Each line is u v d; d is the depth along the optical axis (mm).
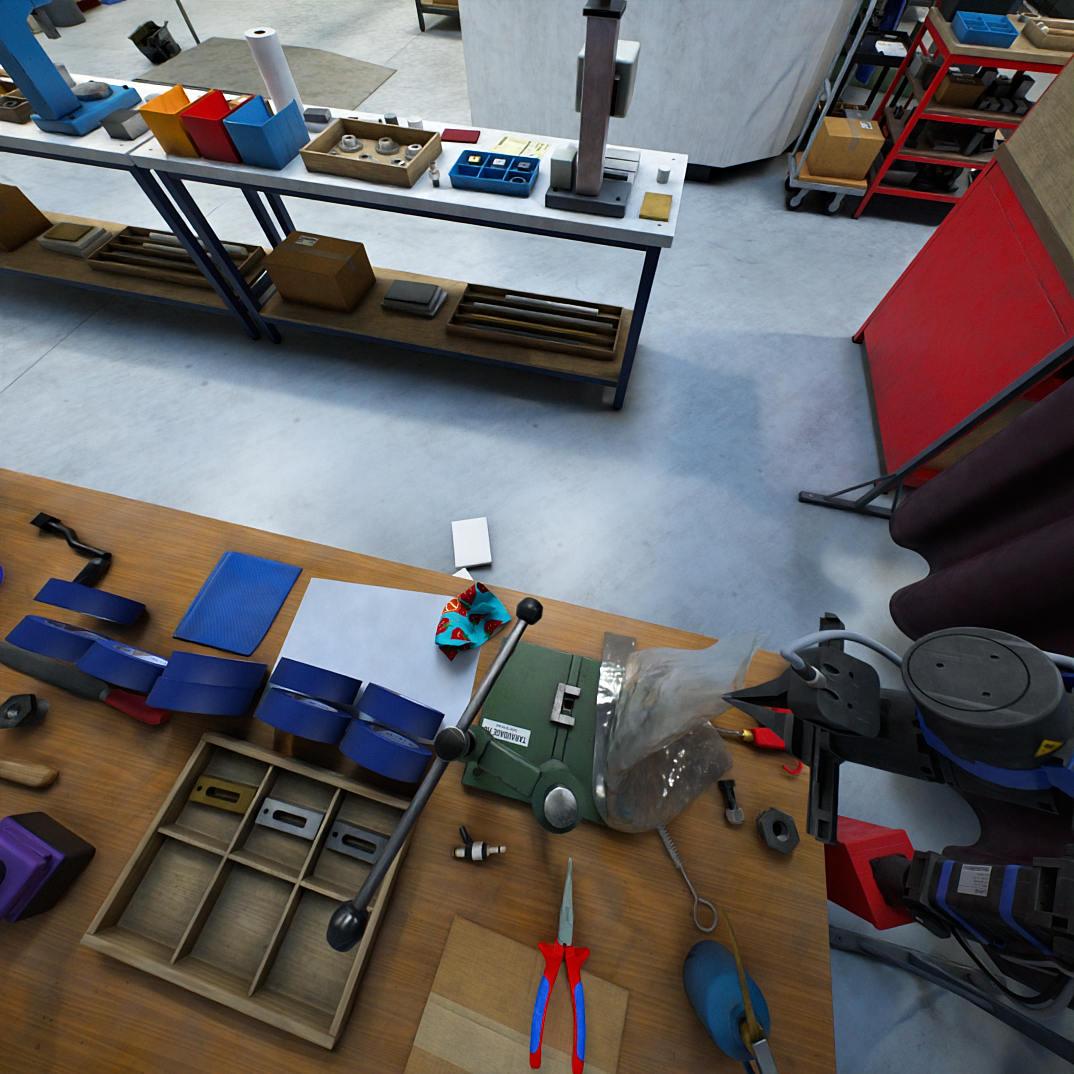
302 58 4098
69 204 2969
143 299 2500
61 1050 487
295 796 602
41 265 2312
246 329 2289
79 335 2346
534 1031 485
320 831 560
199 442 2014
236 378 2214
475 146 1645
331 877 561
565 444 2047
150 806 598
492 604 718
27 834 541
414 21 4941
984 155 2698
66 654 602
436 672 689
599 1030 500
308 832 568
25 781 590
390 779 618
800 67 2750
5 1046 488
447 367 2279
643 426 2109
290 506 1859
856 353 2389
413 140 1606
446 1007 507
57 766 618
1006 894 397
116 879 560
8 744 631
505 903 555
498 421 2108
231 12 4976
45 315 2419
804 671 246
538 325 2112
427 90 4010
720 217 3041
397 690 675
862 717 258
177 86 1565
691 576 1737
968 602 1189
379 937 537
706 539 1818
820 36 2648
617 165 1510
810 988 522
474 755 412
